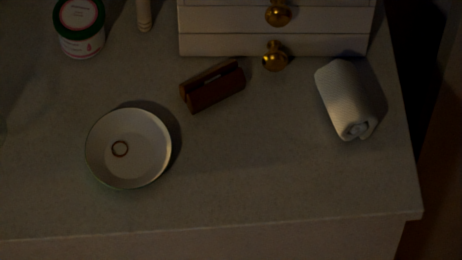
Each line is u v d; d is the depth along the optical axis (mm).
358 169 1184
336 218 1151
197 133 1206
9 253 1177
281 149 1197
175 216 1148
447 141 1607
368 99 1185
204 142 1200
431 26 1640
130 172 1168
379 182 1175
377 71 1259
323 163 1187
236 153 1193
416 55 1702
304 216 1150
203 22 1208
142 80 1246
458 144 1622
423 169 1670
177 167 1181
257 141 1202
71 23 1226
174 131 1207
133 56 1265
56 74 1249
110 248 1187
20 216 1144
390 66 1263
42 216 1144
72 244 1145
